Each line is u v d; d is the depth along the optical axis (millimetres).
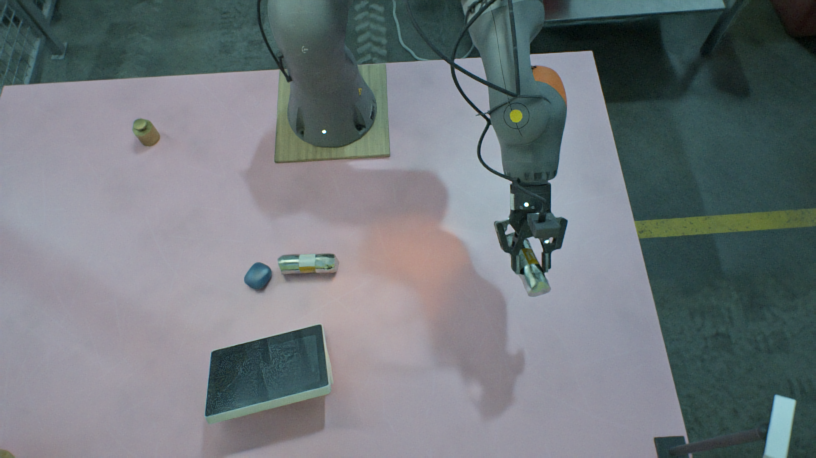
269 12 1212
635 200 2338
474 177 1493
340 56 1281
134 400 1275
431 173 1502
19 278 1409
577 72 1629
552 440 1214
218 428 1245
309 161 1529
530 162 1020
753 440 891
